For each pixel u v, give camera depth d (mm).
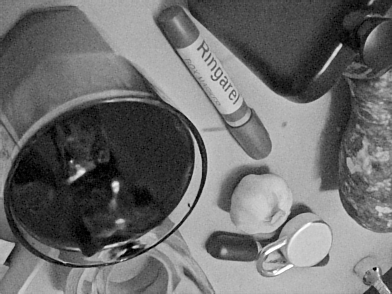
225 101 365
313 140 449
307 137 444
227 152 422
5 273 329
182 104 377
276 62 246
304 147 451
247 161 436
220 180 438
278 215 417
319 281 594
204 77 348
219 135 408
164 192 257
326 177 486
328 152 466
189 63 340
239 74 379
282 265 496
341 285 619
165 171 249
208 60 340
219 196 449
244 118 381
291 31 242
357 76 353
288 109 417
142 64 345
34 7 292
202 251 485
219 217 465
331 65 232
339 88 423
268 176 432
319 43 229
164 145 239
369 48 212
